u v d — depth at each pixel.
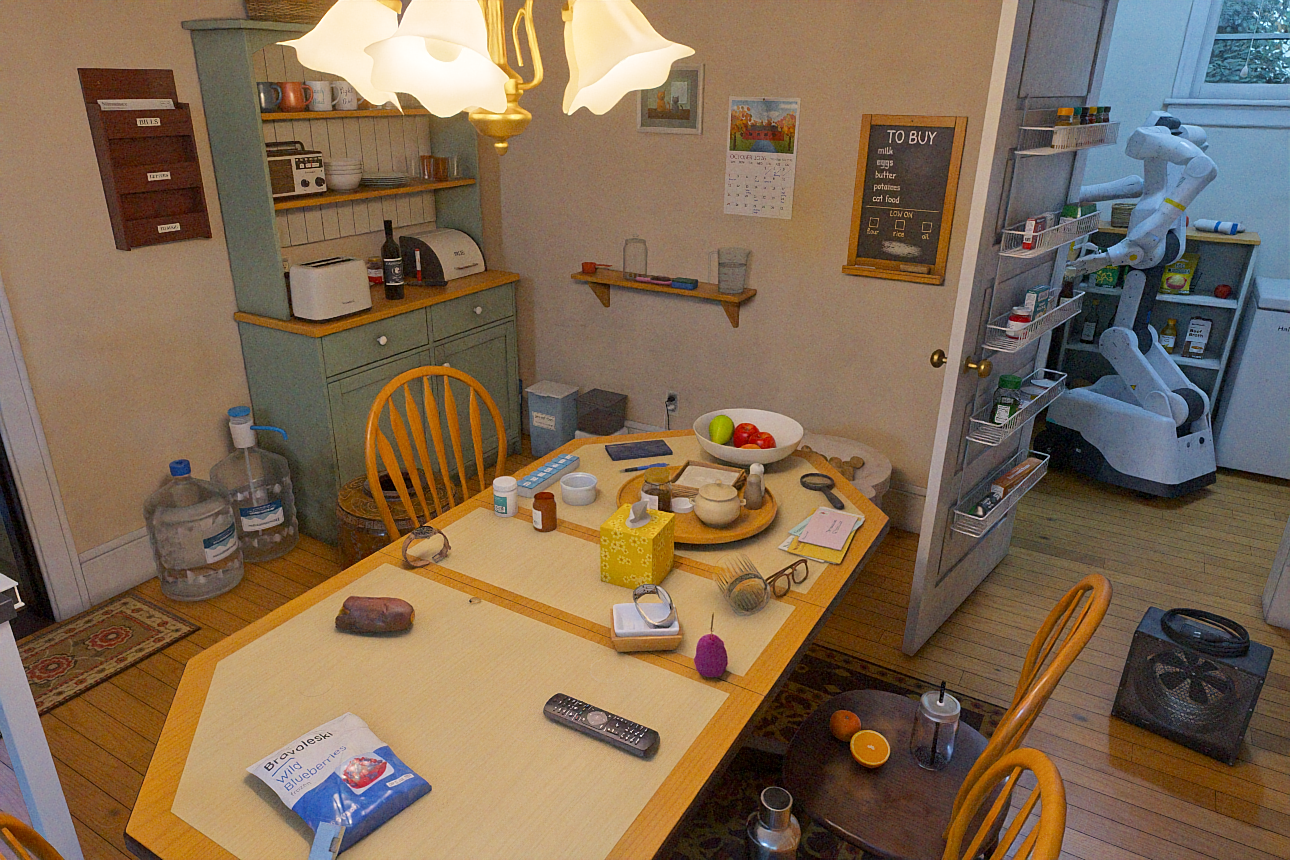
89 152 2.653
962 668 2.674
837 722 1.743
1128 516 3.630
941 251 3.070
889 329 3.281
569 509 2.025
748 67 3.236
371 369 3.229
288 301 3.316
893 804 1.607
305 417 3.159
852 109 3.092
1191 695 2.440
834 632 2.843
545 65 3.681
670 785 1.235
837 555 1.826
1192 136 3.577
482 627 1.586
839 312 3.361
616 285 3.855
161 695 2.520
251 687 1.423
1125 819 2.130
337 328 3.025
